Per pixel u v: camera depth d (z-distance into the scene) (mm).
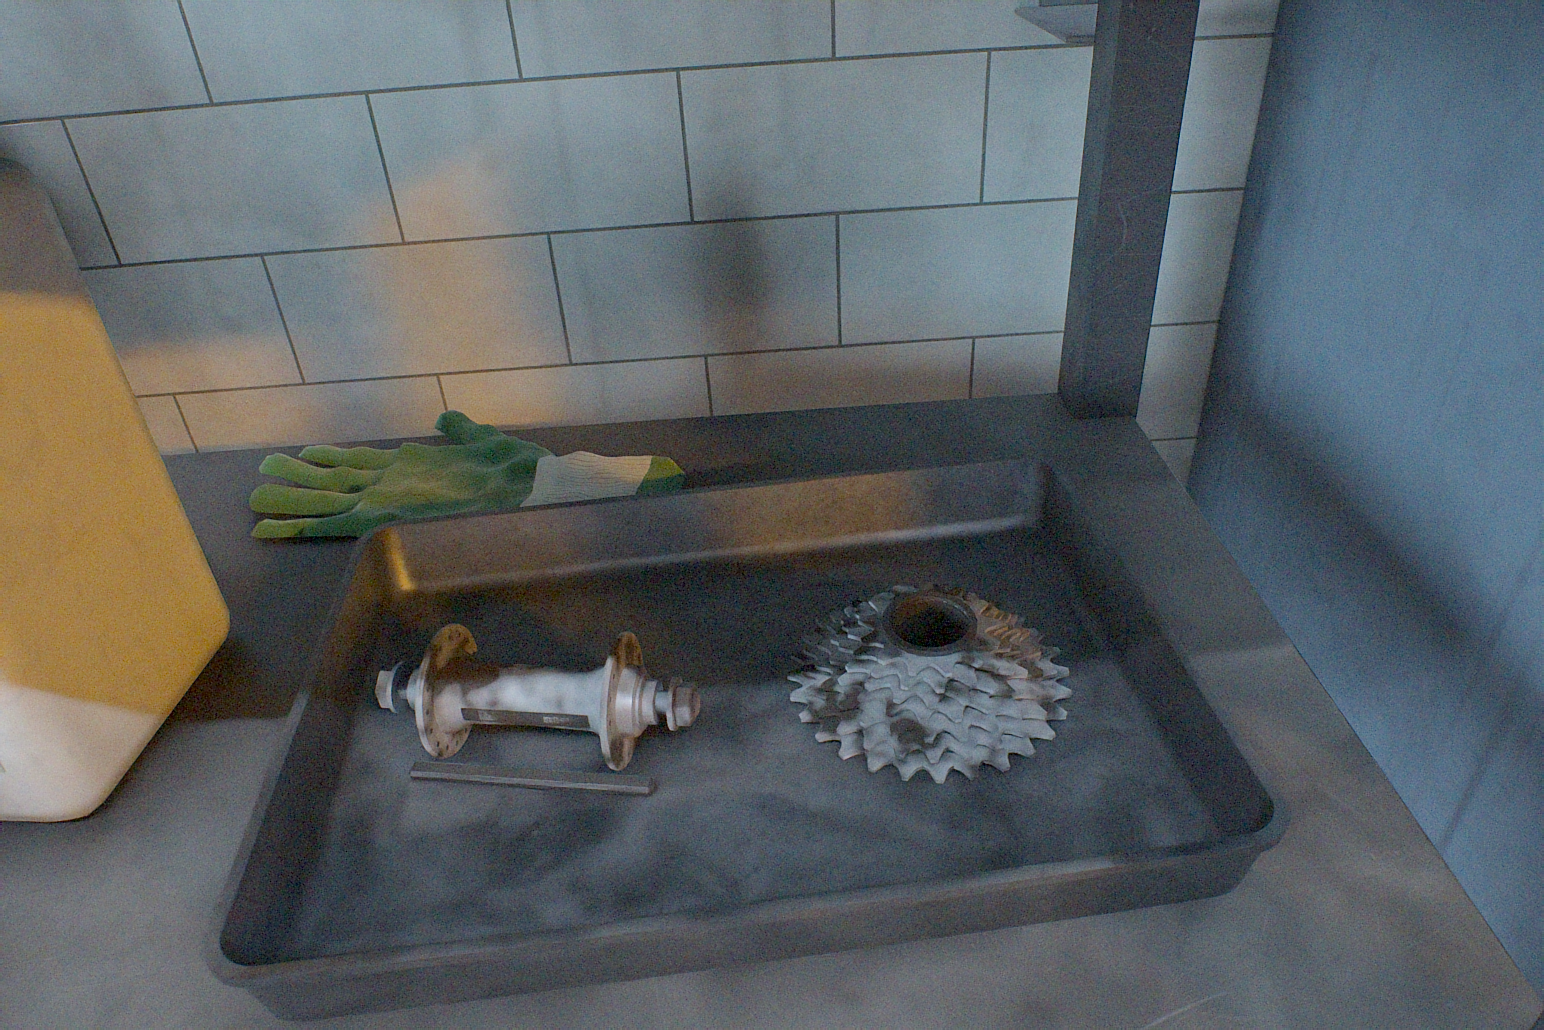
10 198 352
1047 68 656
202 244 693
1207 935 335
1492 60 457
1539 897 464
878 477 513
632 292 728
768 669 452
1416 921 334
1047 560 506
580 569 516
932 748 392
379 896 363
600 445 632
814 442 621
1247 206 699
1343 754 396
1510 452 466
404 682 408
